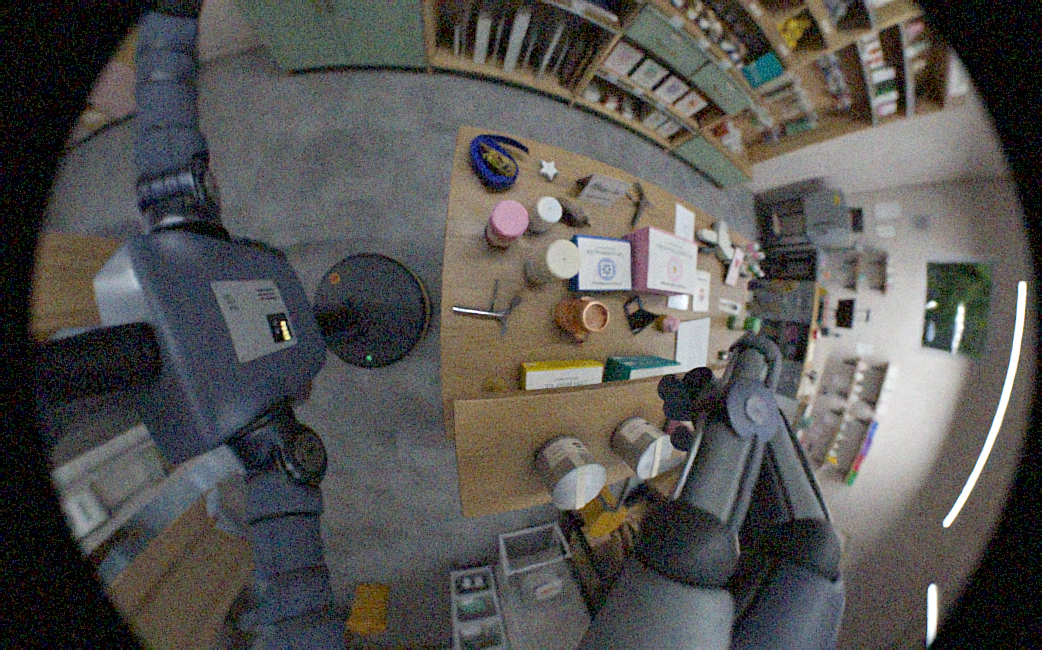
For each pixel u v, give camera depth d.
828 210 1.264
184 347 0.099
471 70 0.874
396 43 0.605
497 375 0.481
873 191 0.944
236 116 0.491
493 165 0.375
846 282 1.448
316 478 0.213
